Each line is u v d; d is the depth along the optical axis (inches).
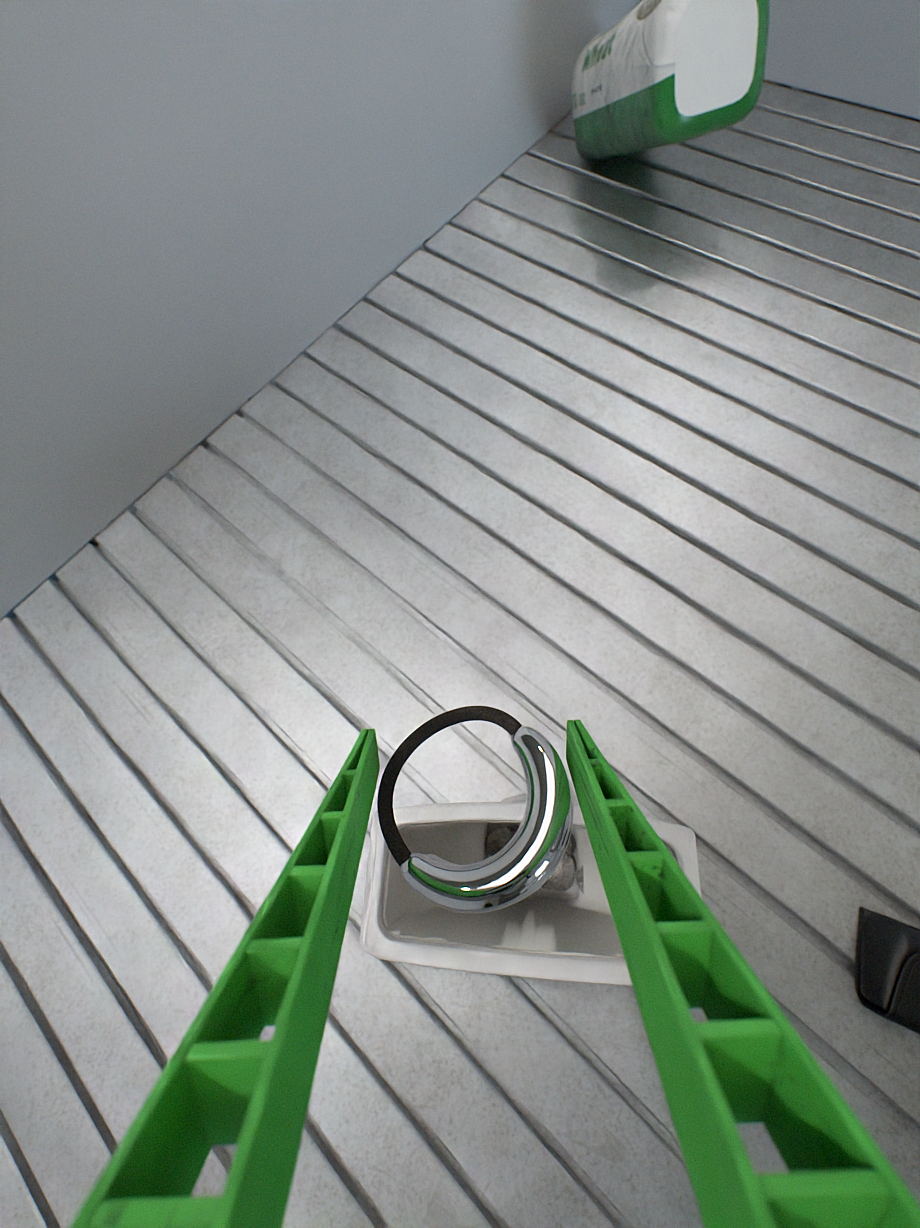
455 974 16.70
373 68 22.23
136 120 17.58
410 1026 16.35
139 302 20.69
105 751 20.94
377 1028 16.44
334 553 22.97
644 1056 15.37
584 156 29.53
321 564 22.81
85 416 21.61
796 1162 2.92
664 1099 14.98
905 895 15.98
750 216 27.09
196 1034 3.04
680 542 21.06
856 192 26.74
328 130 22.29
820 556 20.61
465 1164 15.02
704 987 3.70
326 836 4.82
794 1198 2.31
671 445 22.75
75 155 16.97
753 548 20.58
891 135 27.89
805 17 28.03
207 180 20.05
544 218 29.03
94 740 21.17
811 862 16.58
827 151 28.08
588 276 27.02
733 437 22.50
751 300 25.09
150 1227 2.33
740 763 17.86
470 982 16.57
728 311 25.02
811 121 29.23
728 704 19.05
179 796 19.90
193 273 21.55
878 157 27.43
